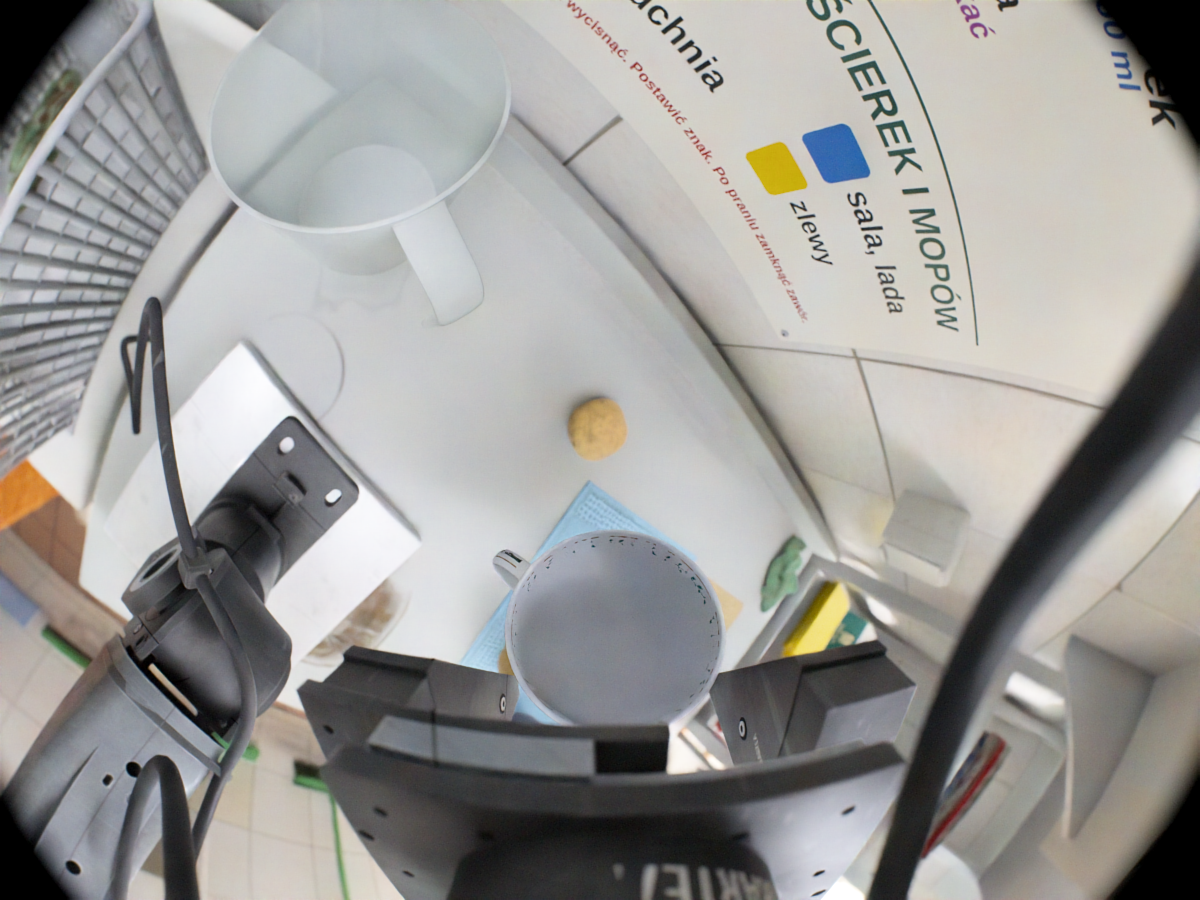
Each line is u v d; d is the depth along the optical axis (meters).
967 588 0.336
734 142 0.144
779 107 0.112
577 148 0.212
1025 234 0.075
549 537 0.344
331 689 0.064
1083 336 0.077
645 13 0.098
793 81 0.097
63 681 0.303
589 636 0.212
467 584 0.321
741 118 0.129
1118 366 0.066
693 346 0.310
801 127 0.115
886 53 0.062
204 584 0.097
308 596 0.239
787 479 0.421
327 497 0.234
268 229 0.178
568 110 0.181
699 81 0.121
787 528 0.542
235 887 0.323
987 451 0.182
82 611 0.510
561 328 0.302
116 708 0.051
